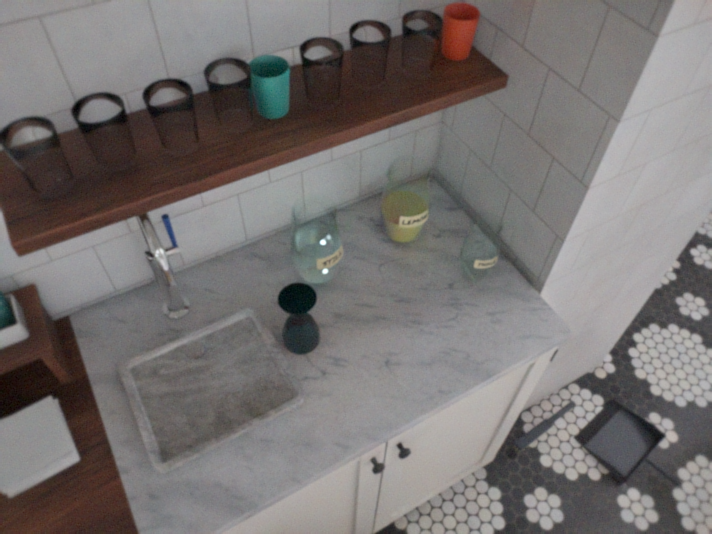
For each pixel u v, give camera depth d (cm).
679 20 84.9
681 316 243.6
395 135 139.8
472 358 122.8
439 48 115.6
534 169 121.2
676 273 257.8
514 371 130.1
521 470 201.1
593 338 192.6
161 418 111.6
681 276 256.9
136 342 122.2
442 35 111.8
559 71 104.7
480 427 155.2
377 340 124.7
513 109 119.7
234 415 112.5
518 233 134.9
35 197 86.8
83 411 112.4
